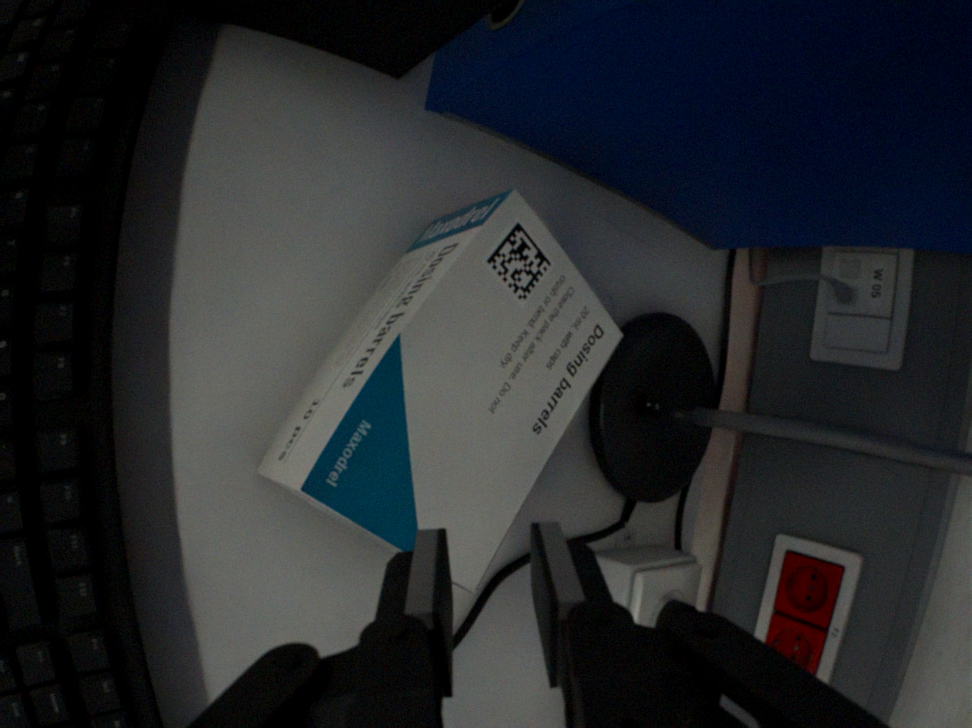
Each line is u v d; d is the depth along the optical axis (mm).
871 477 398
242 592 234
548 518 372
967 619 420
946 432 350
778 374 432
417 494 216
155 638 207
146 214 139
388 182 209
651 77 168
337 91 167
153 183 135
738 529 494
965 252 269
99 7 59
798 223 308
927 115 144
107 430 151
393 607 104
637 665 86
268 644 252
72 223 106
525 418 243
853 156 201
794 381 424
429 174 221
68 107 81
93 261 122
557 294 230
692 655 91
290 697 76
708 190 284
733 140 215
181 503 199
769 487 462
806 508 442
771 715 81
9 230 89
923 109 141
